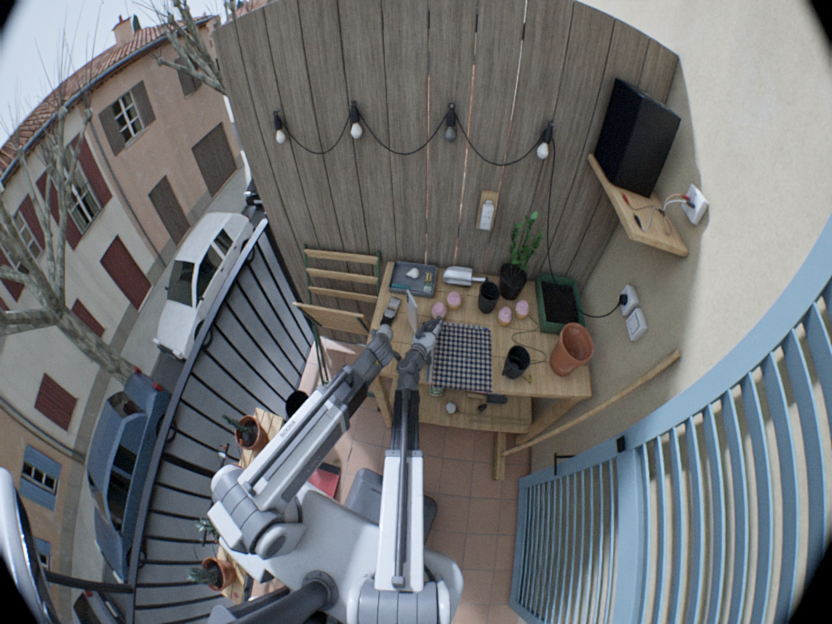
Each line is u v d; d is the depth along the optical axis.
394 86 0.716
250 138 0.887
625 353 0.761
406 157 0.888
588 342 0.853
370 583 0.323
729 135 0.267
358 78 0.708
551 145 0.745
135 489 2.697
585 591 0.557
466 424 1.423
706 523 0.229
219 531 0.310
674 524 0.330
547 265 1.103
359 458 1.534
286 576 0.402
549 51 0.546
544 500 1.017
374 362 0.668
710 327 0.378
